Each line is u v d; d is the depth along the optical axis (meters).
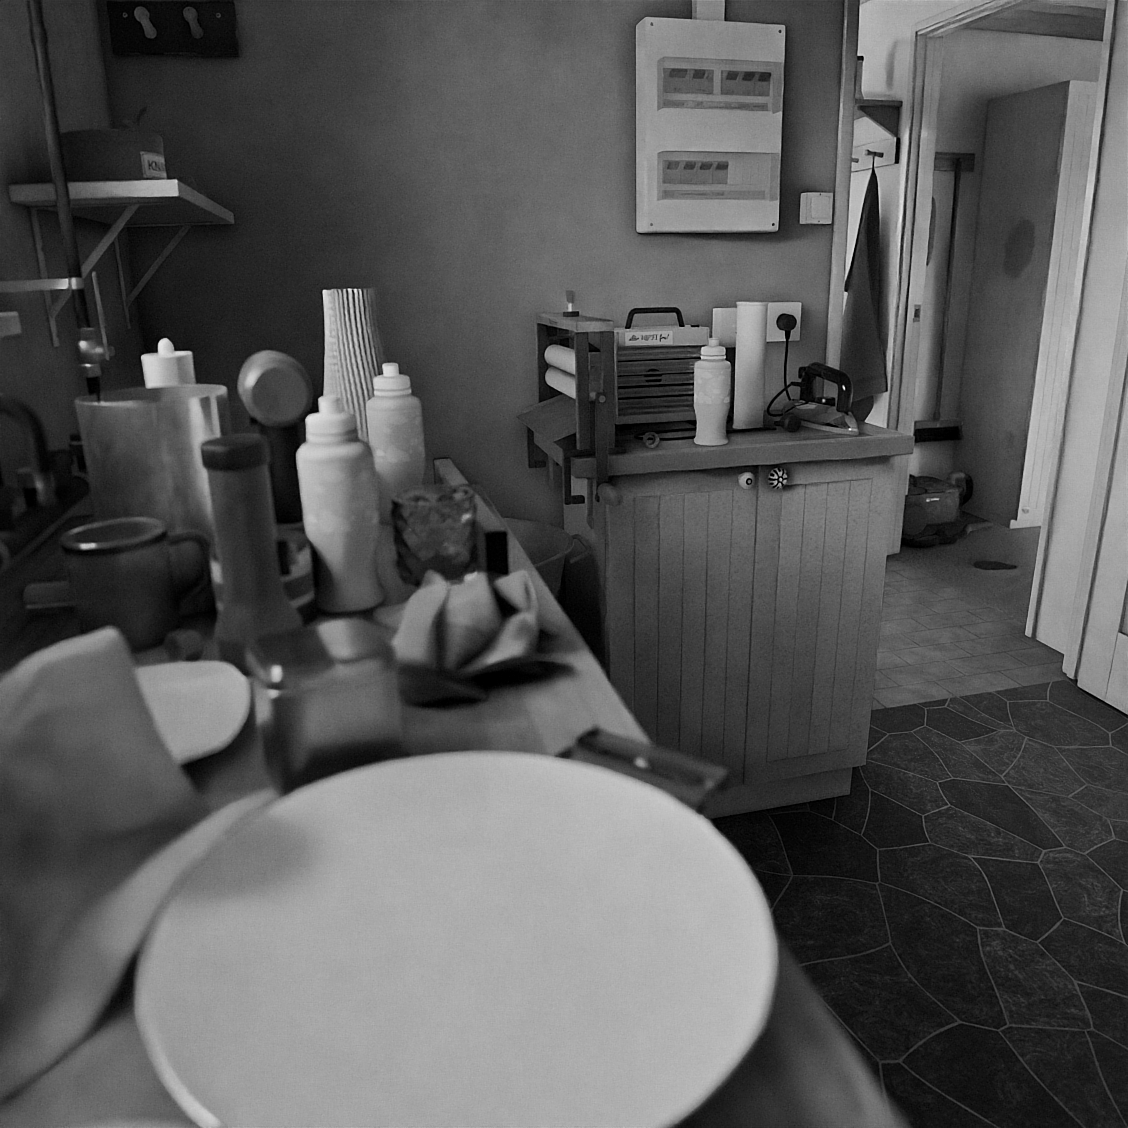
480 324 1.830
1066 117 3.480
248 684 0.670
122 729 0.456
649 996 0.362
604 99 1.752
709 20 1.696
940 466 4.416
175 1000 0.339
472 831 0.471
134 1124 0.290
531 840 0.465
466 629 0.660
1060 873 1.756
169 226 1.637
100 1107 0.317
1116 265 2.412
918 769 2.147
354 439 0.780
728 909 0.401
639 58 1.717
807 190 1.906
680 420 1.840
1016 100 3.730
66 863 0.430
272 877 0.423
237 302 1.706
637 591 1.699
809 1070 0.334
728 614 1.764
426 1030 0.344
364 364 1.098
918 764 2.169
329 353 1.100
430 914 0.408
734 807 1.981
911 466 4.376
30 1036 0.345
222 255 1.674
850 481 1.739
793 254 1.943
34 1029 0.349
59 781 0.428
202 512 0.797
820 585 1.796
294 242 1.698
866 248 3.457
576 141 1.764
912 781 2.098
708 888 0.417
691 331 1.787
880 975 1.517
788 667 1.836
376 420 1.054
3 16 1.049
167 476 0.771
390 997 0.360
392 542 1.020
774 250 1.930
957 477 4.143
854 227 3.673
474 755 0.515
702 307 1.931
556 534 1.769
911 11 3.145
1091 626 2.455
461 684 0.646
